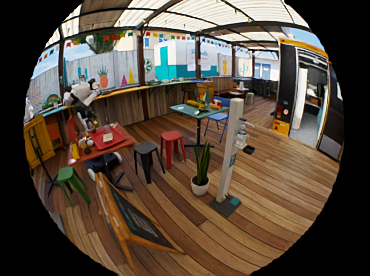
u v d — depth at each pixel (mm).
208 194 1571
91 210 1213
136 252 848
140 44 3009
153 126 3454
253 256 716
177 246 960
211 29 3531
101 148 1133
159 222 1219
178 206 1423
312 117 3985
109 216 437
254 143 2586
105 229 1025
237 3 1801
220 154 2327
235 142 1109
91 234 896
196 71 4524
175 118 3917
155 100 3857
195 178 1606
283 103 2669
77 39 5853
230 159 1154
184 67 6439
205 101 2282
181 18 2928
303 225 773
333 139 1571
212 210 1350
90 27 2115
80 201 1289
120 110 3297
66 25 1277
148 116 3859
